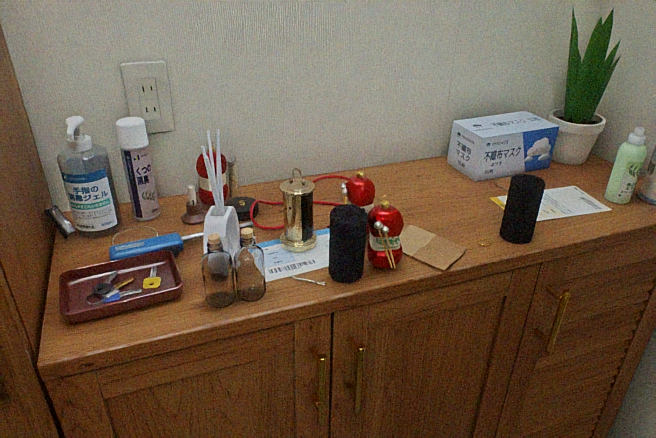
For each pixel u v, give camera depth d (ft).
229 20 2.794
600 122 3.550
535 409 3.524
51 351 1.993
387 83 3.319
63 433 2.241
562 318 2.837
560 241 2.742
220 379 2.367
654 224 2.927
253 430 2.616
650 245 3.059
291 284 2.382
